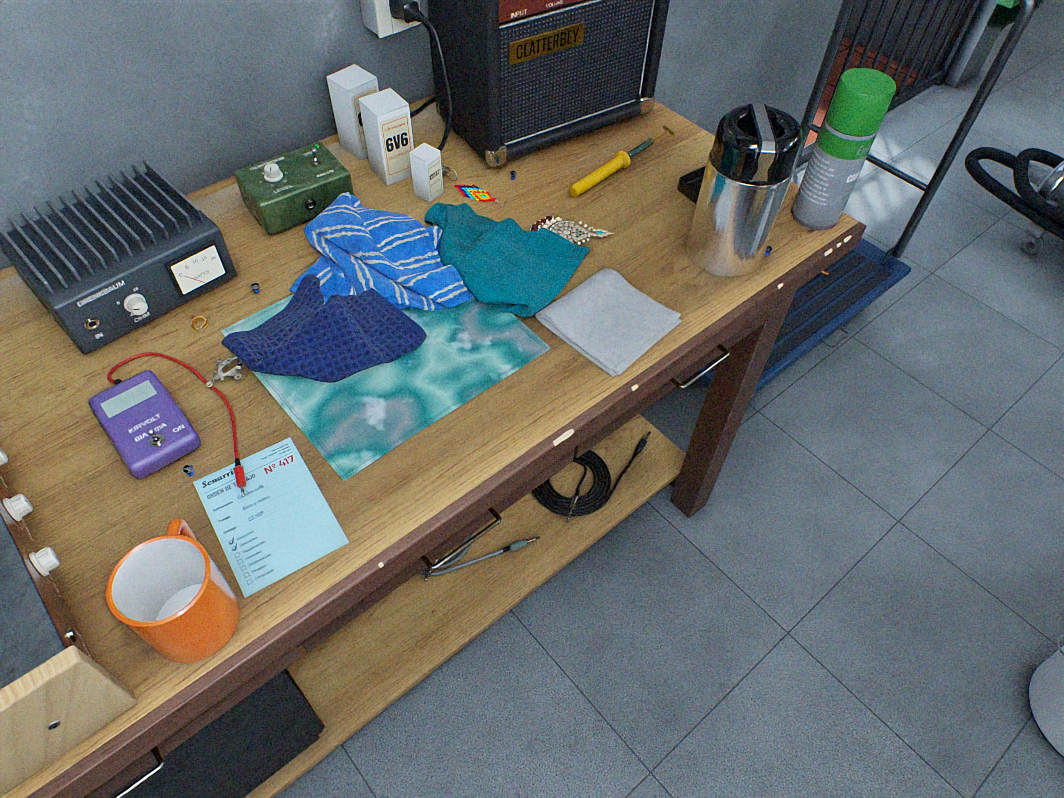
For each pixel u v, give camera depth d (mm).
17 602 596
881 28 2917
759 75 1847
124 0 850
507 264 944
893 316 2061
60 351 865
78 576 697
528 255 972
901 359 1963
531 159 1117
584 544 1481
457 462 784
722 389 1330
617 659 1462
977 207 2368
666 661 1462
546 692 1421
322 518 739
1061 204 2095
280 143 1094
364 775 1326
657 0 1045
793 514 1670
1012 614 1537
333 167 1002
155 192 907
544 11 970
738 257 940
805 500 1693
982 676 1458
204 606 603
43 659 569
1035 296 2122
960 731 1394
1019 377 1934
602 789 1321
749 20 1674
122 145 949
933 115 2692
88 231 868
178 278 877
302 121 1095
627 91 1142
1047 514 1685
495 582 1427
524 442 801
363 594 724
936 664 1470
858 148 928
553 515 1519
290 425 808
